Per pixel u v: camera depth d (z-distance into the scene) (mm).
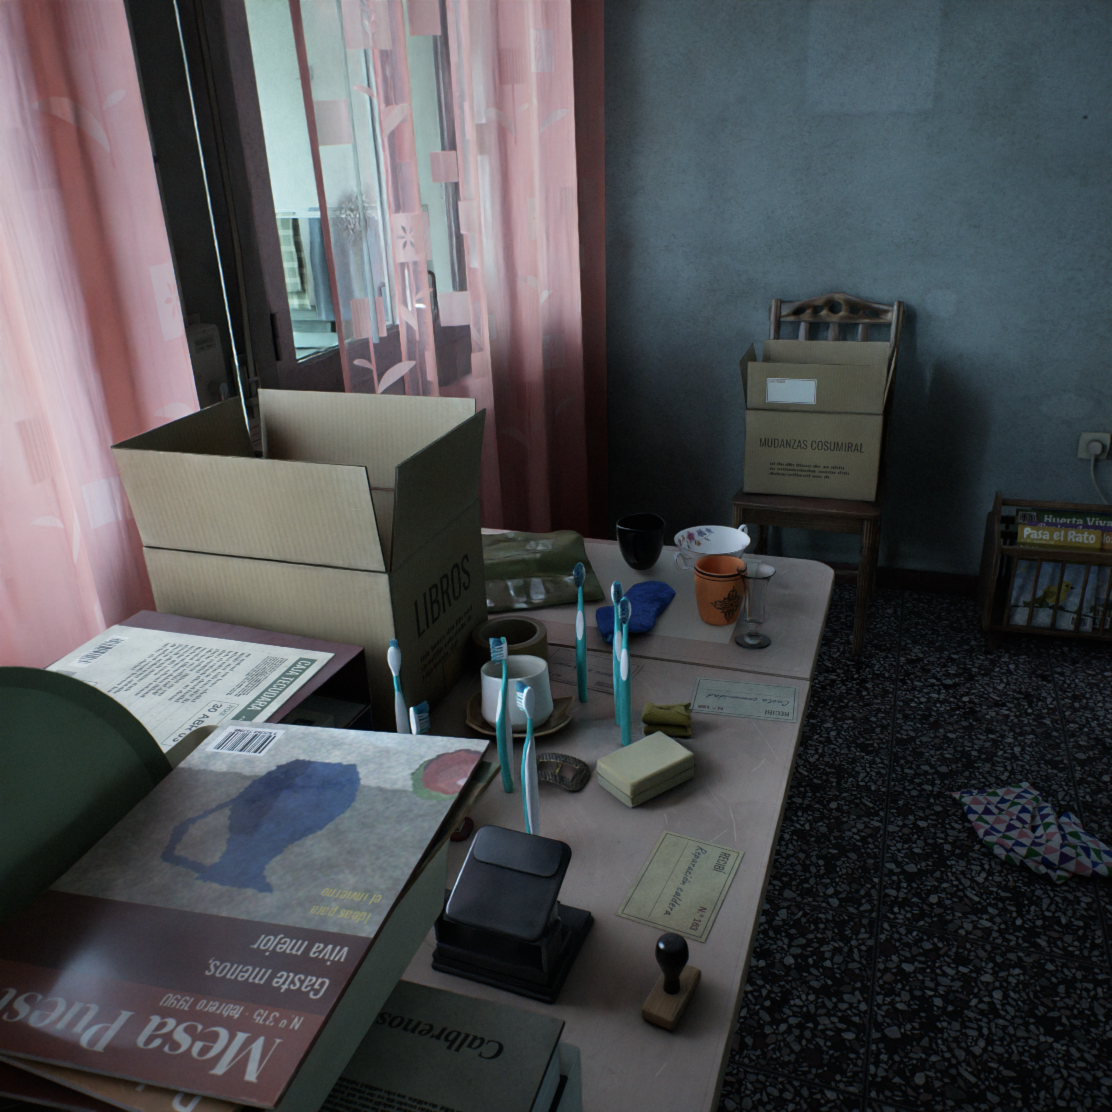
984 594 2814
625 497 3430
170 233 1538
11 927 552
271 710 966
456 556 1257
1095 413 2816
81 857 642
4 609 1120
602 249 2997
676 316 3122
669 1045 769
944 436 2983
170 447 1242
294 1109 536
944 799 2206
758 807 1034
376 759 673
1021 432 2904
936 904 1912
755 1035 1653
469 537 1290
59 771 645
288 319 1920
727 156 2887
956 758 2346
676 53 2827
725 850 973
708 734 1163
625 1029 785
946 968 1767
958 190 2717
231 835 611
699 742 1149
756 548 3116
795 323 3005
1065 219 2657
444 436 1139
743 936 870
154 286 1277
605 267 3139
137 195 1234
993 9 2532
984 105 2620
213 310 1681
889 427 2895
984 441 2949
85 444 1296
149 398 1297
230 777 670
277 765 678
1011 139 2629
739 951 854
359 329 1864
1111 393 2782
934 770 2306
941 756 2356
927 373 2930
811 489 2703
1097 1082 1547
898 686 2655
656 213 3020
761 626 1411
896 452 3051
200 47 1543
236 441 1360
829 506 2681
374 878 560
